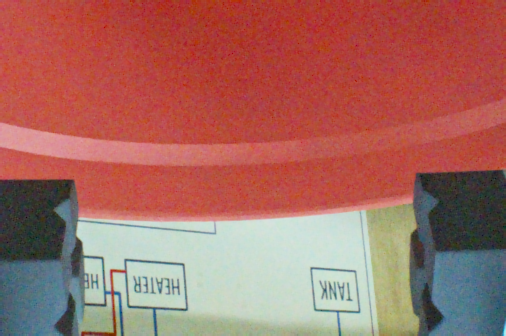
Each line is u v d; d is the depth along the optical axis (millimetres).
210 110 335
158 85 333
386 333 1048
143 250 923
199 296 943
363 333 1032
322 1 341
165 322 919
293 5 341
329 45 338
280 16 341
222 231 970
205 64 337
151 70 333
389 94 330
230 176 335
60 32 324
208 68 337
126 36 333
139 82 331
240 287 968
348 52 336
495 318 146
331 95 335
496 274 142
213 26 340
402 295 1070
